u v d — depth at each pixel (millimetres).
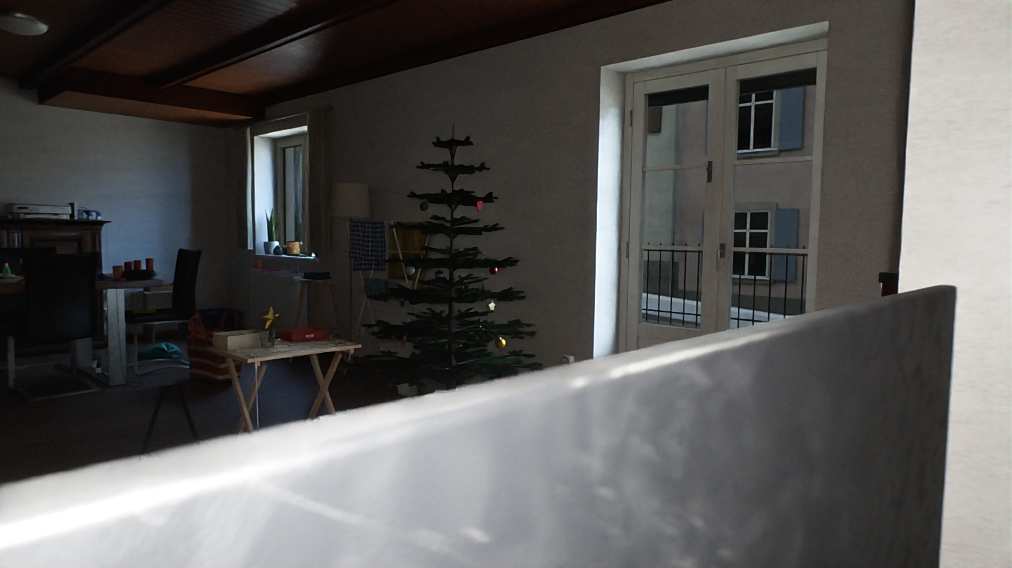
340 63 5217
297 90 6017
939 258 786
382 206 5347
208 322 6969
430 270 4960
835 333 307
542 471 155
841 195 2951
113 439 3520
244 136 6802
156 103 5918
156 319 5108
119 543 89
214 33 4470
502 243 4426
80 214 6198
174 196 6972
